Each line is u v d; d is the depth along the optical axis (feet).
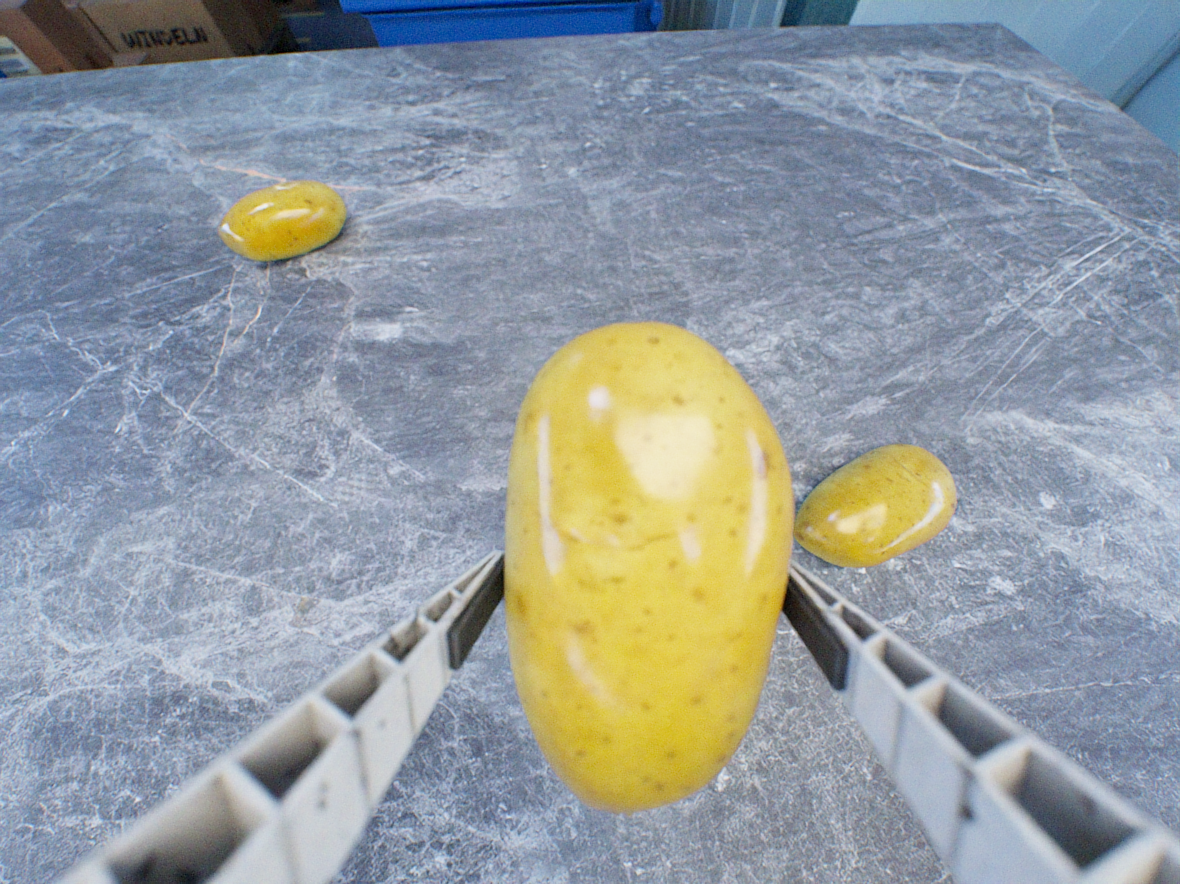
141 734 0.683
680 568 0.201
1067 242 1.277
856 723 0.699
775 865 0.615
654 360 0.224
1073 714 0.704
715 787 0.659
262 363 1.039
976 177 1.430
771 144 1.510
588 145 1.497
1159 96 3.670
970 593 0.796
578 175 1.411
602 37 1.921
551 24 2.334
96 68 4.701
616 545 0.205
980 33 2.001
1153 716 0.701
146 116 1.594
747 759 0.676
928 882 0.606
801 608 0.238
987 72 1.805
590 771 0.231
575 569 0.210
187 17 6.073
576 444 0.216
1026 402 1.000
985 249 1.256
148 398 0.990
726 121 1.581
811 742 0.686
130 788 0.649
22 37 4.154
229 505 0.868
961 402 0.998
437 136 1.521
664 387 0.216
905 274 1.201
